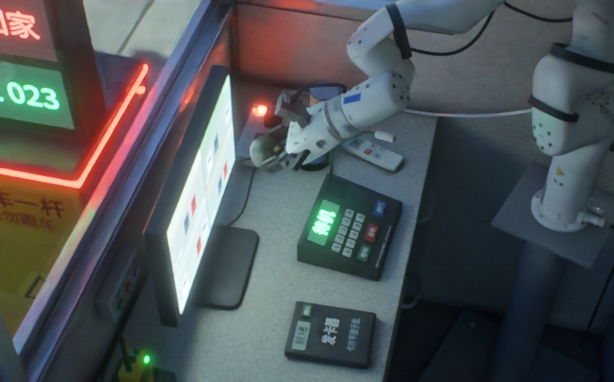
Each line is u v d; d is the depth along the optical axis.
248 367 1.630
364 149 1.999
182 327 1.688
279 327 1.691
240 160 1.968
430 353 2.541
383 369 1.632
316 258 1.772
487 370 2.490
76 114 1.527
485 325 2.593
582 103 1.643
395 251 1.822
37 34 1.409
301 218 1.879
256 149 1.678
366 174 1.970
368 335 1.658
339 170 1.977
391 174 1.971
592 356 2.542
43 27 1.395
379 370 1.630
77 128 1.551
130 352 1.478
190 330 1.683
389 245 1.823
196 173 1.540
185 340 1.668
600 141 1.681
